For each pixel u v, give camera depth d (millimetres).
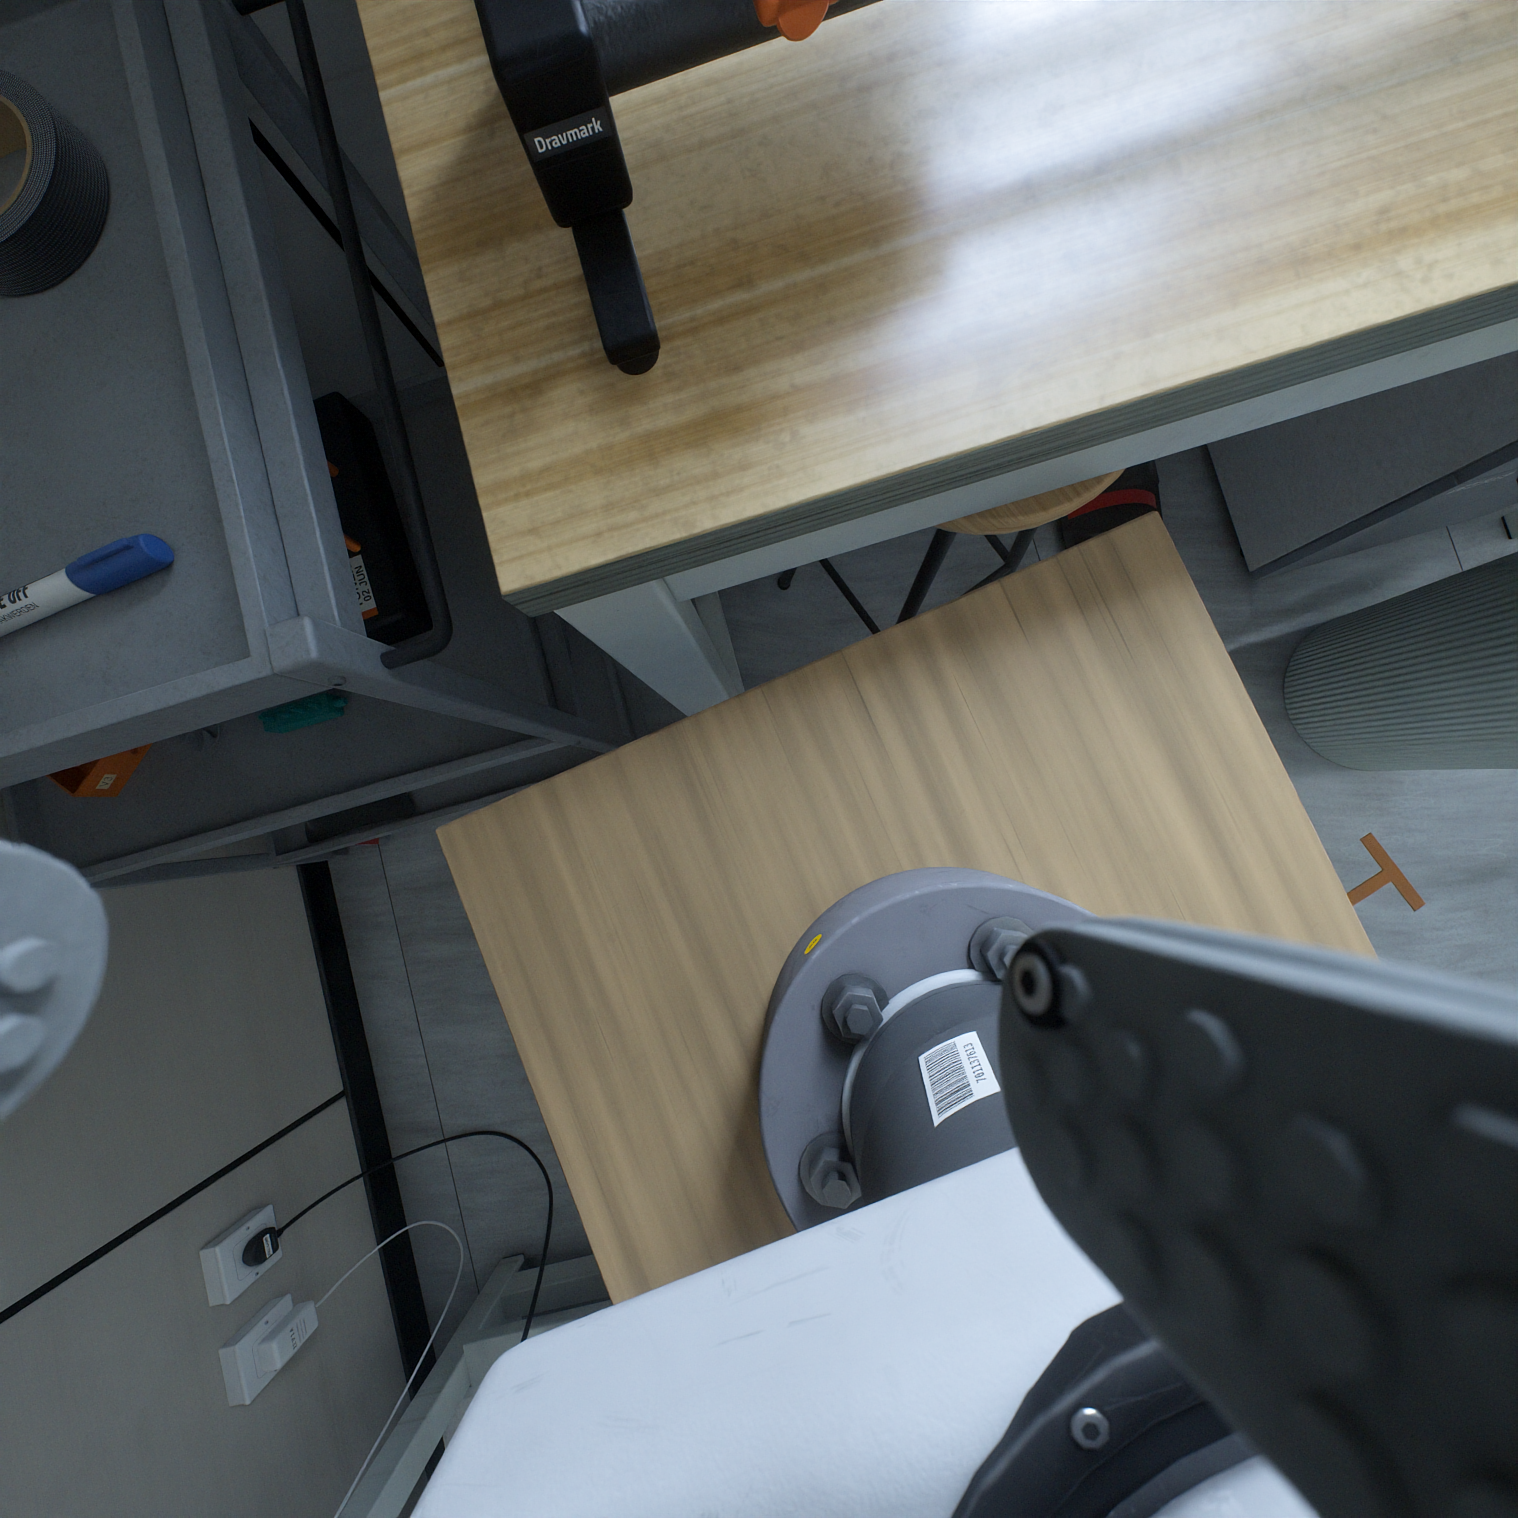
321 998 1064
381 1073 1120
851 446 195
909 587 1091
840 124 201
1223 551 1053
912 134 199
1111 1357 64
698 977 253
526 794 263
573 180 174
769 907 252
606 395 202
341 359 707
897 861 249
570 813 261
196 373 276
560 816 261
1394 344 199
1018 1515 63
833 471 195
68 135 297
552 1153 1089
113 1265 693
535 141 162
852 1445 68
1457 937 994
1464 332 204
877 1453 67
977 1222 87
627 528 199
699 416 199
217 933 914
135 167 313
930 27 200
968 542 1087
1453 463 702
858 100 201
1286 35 191
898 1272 84
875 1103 167
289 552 289
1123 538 249
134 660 299
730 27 156
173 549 300
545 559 201
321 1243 943
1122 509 1052
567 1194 1083
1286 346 186
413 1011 1122
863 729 253
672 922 255
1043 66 197
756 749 256
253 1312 823
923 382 194
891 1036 185
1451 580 814
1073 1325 69
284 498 290
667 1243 248
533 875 261
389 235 463
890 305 196
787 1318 84
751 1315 87
